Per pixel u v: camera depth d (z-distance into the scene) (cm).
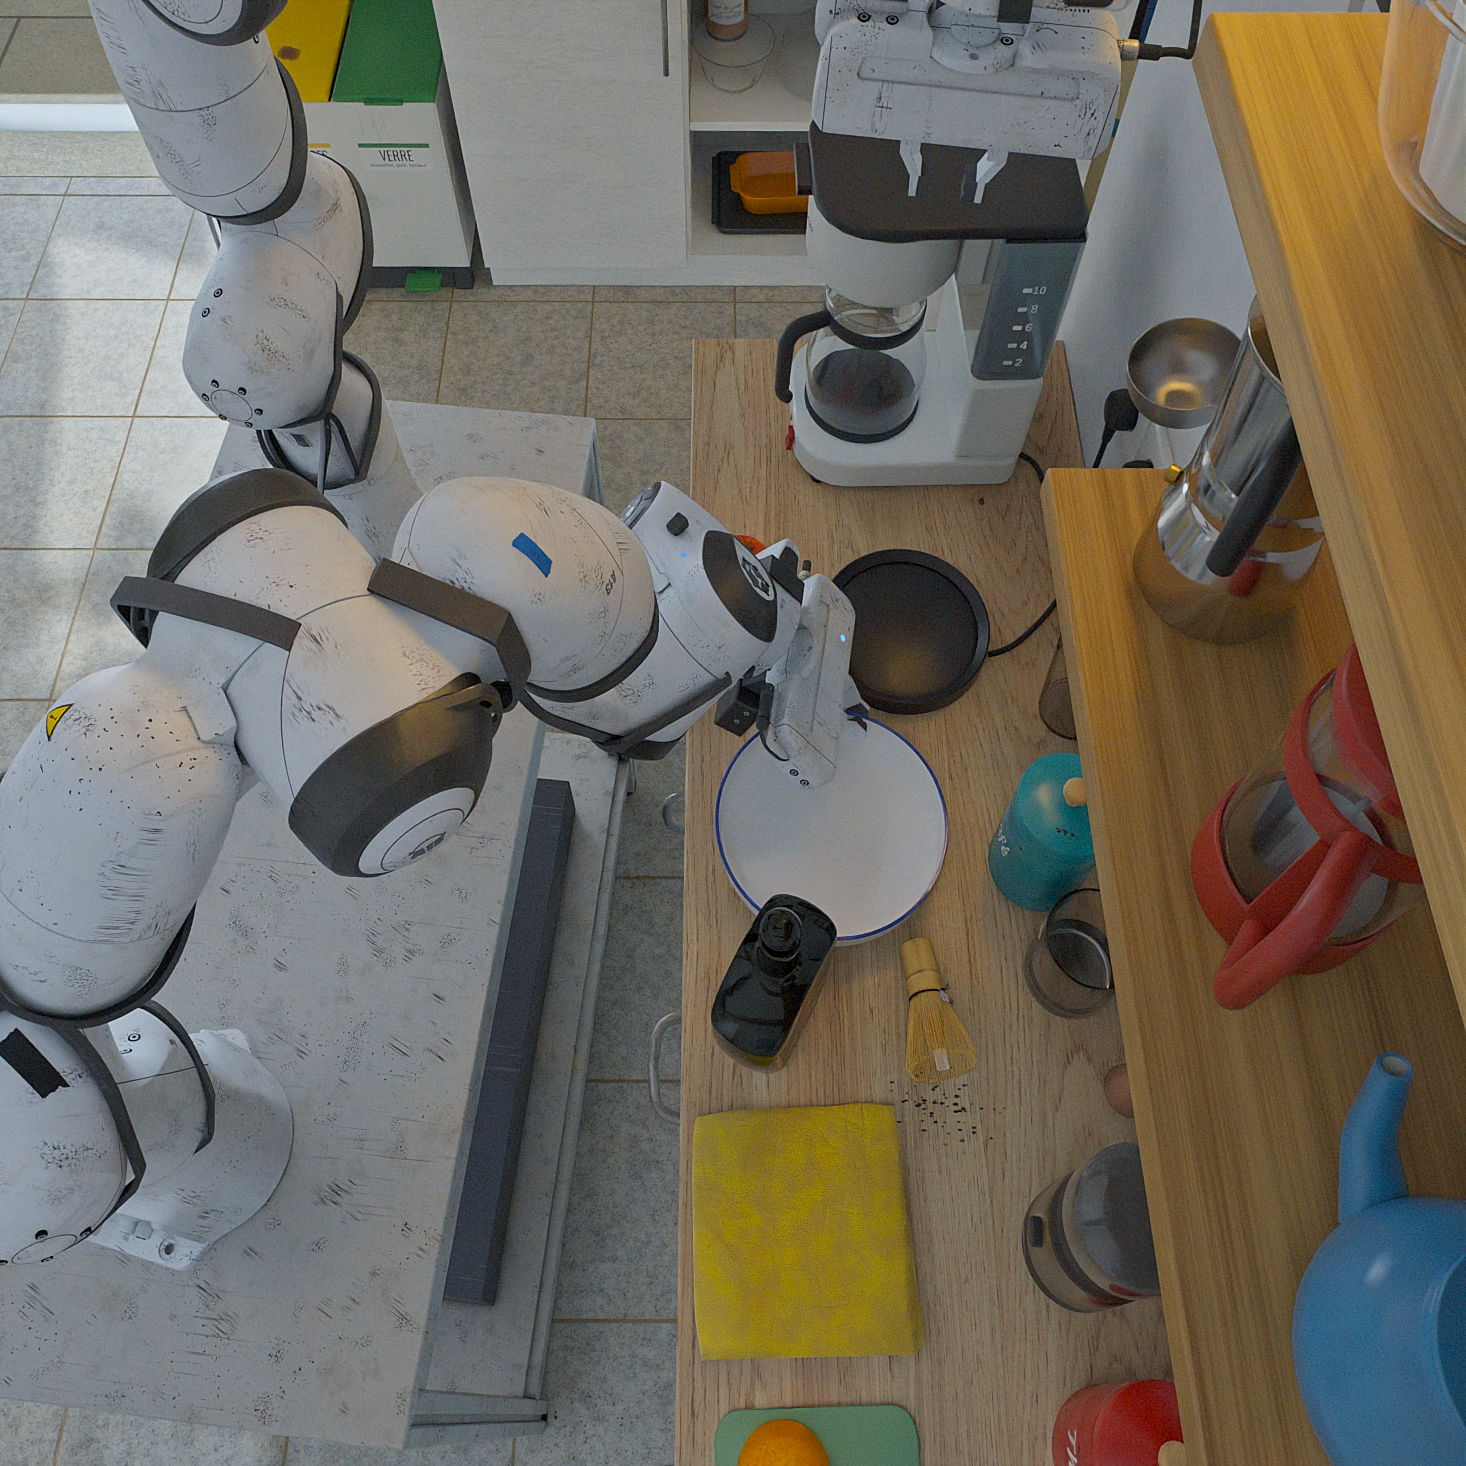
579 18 216.2
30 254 278.4
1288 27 52.4
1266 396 58.0
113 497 246.0
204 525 58.8
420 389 259.4
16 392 259.0
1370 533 39.9
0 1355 94.4
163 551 59.5
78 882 55.8
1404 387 42.8
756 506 131.3
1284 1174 58.4
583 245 258.3
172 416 256.1
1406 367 43.3
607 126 234.3
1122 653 72.0
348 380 104.6
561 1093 176.6
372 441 111.8
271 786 58.1
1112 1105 101.8
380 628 58.4
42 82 307.0
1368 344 43.8
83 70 309.2
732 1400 92.1
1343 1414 47.3
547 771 200.7
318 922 110.7
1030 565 127.7
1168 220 110.0
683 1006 106.1
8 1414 171.0
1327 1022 61.8
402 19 243.2
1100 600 73.7
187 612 57.2
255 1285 96.7
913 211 104.3
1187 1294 56.0
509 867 113.2
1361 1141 52.2
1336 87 50.5
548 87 227.5
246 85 82.4
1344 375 43.1
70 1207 66.0
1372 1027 61.7
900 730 118.6
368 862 58.0
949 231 103.6
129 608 61.2
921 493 132.1
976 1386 92.5
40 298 271.9
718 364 140.8
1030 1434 91.0
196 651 58.0
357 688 56.5
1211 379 89.9
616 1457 168.6
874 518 130.6
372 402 110.2
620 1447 169.1
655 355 264.0
